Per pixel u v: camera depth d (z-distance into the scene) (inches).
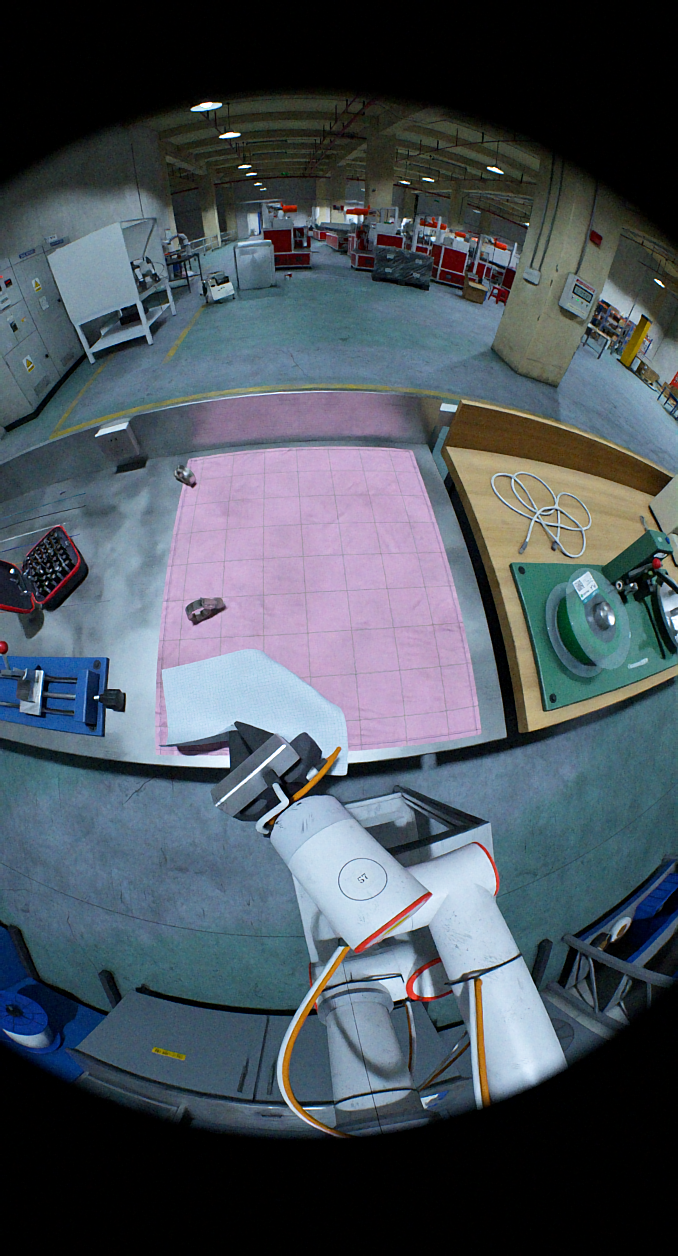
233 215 413.34
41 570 20.52
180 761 17.81
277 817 10.76
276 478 25.75
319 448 27.16
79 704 17.05
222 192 326.86
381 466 26.31
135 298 82.24
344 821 9.57
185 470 24.31
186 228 437.37
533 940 29.88
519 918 33.30
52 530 22.87
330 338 101.49
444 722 18.51
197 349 100.89
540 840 39.83
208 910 37.64
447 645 20.36
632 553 17.80
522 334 84.00
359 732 18.46
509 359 100.20
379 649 20.34
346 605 21.47
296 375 87.83
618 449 22.93
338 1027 6.47
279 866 41.40
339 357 93.69
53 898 34.35
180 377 90.97
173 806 44.87
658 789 38.21
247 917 37.41
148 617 21.32
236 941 35.19
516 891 36.18
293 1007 28.13
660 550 14.86
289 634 20.77
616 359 184.96
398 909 6.19
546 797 43.06
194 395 84.96
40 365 81.42
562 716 18.13
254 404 23.31
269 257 122.49
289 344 98.83
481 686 19.29
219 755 17.98
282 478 25.74
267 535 23.58
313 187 335.58
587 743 46.04
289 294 134.80
